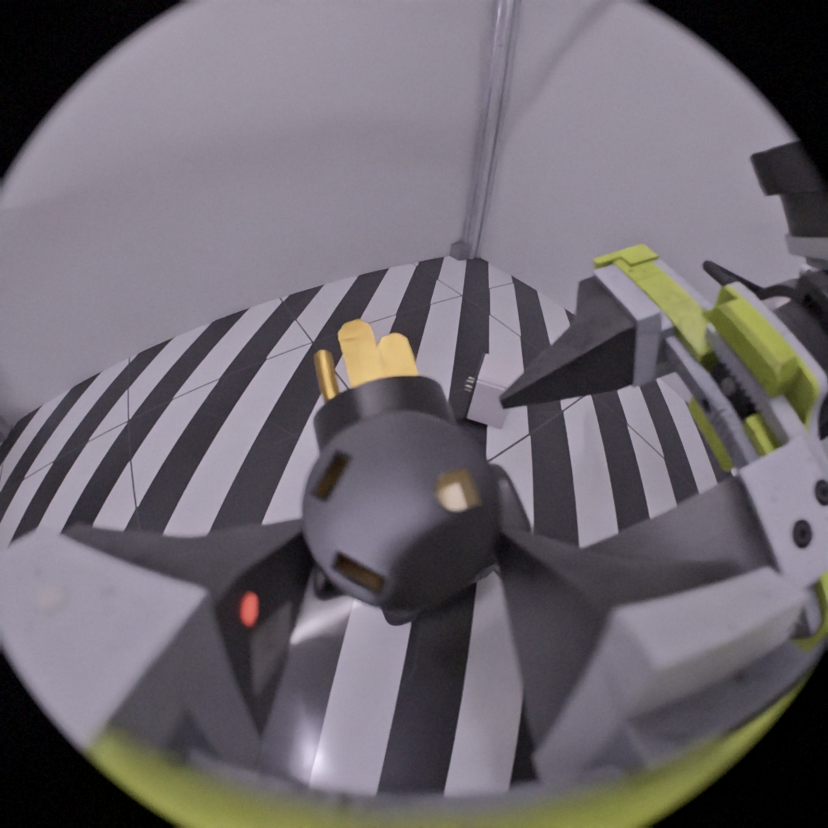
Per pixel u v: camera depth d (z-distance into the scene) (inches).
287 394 18.37
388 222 26.34
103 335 17.35
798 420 2.25
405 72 16.80
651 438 18.19
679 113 11.43
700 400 3.78
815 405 2.09
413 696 9.34
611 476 16.16
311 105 15.88
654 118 13.06
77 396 16.87
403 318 24.13
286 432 16.63
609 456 17.06
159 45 7.26
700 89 9.08
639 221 18.46
